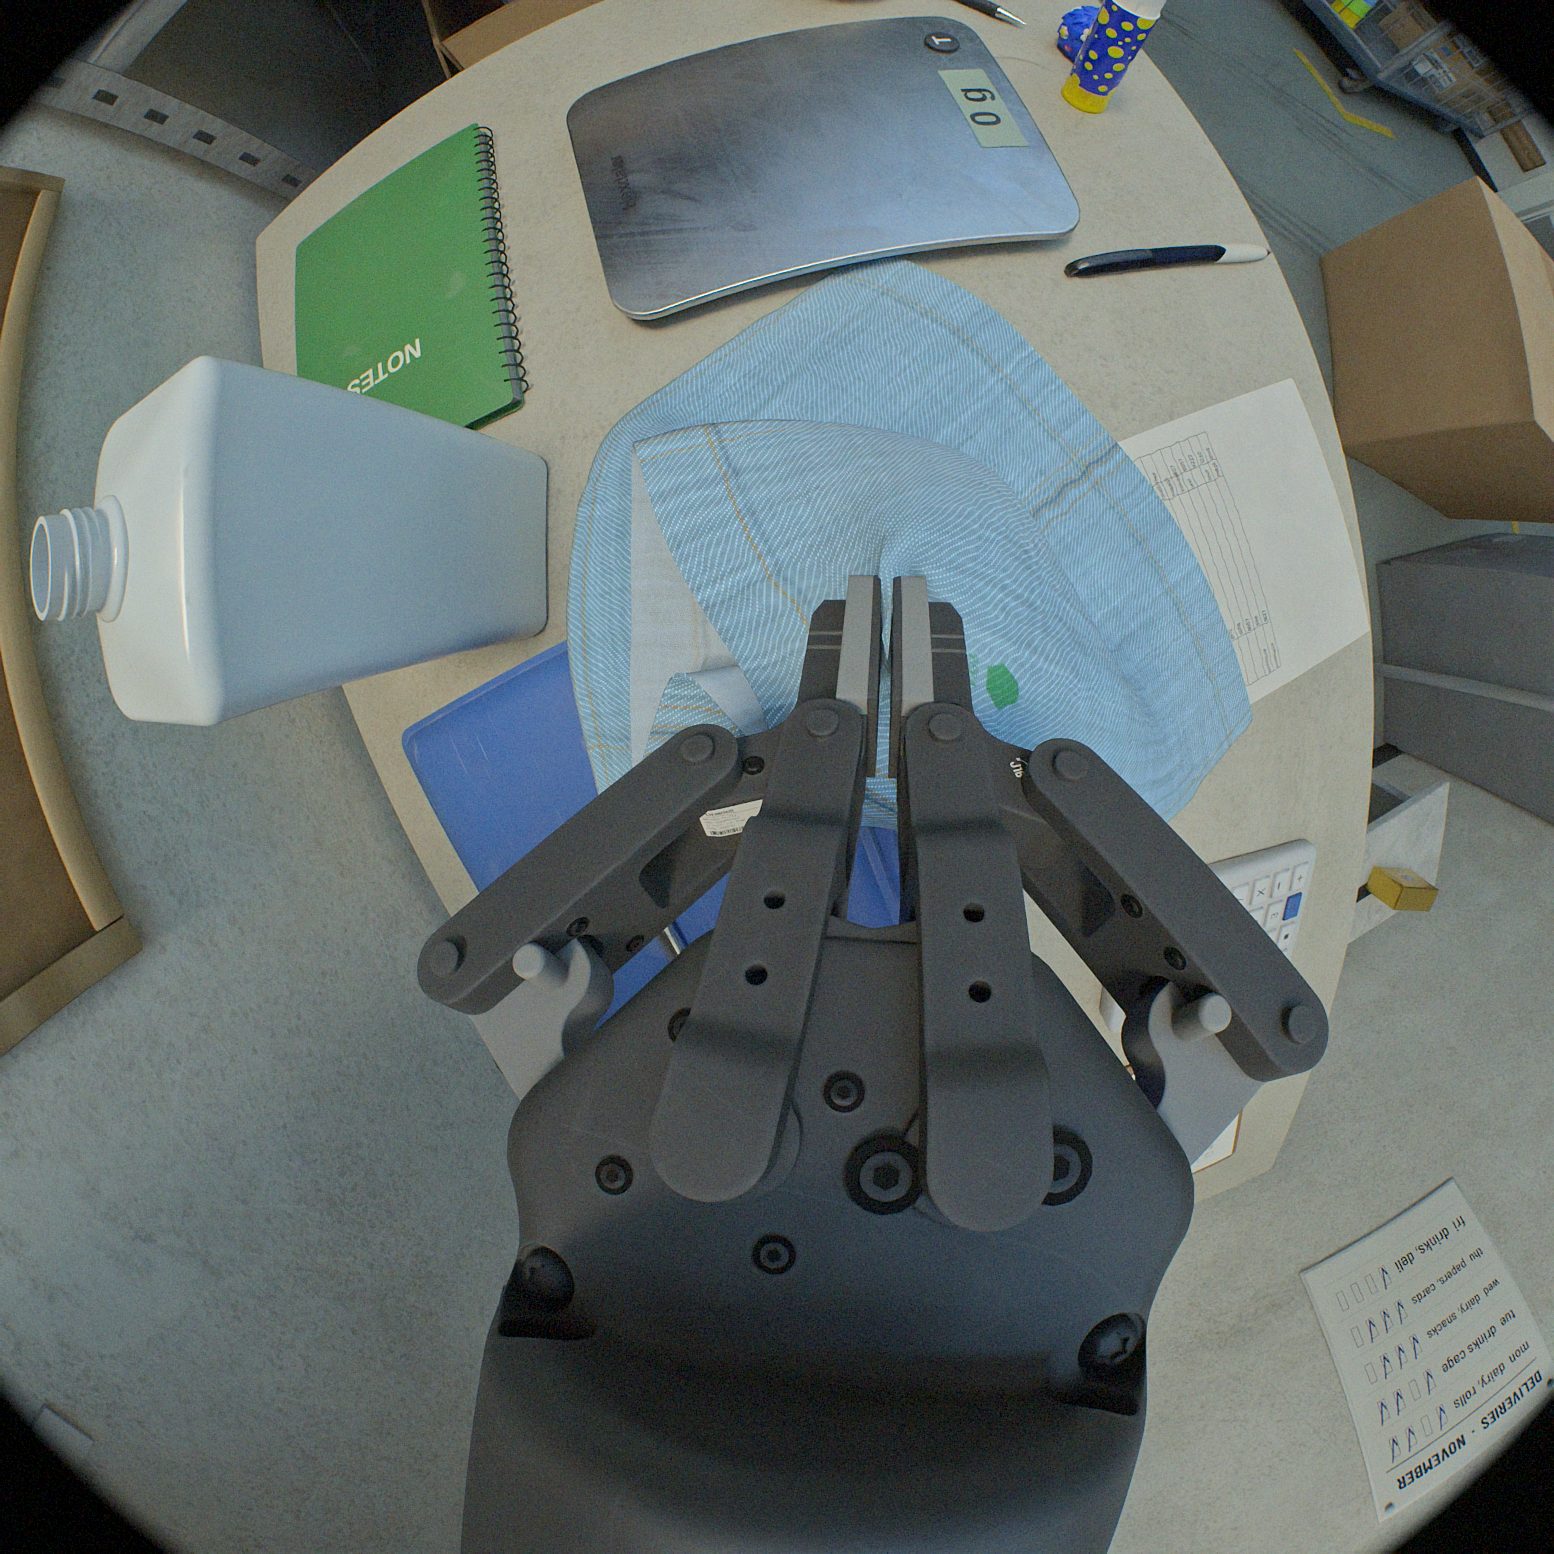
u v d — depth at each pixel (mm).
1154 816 67
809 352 196
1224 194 139
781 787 78
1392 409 512
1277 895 241
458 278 190
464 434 166
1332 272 524
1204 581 211
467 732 187
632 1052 59
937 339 184
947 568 112
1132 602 219
